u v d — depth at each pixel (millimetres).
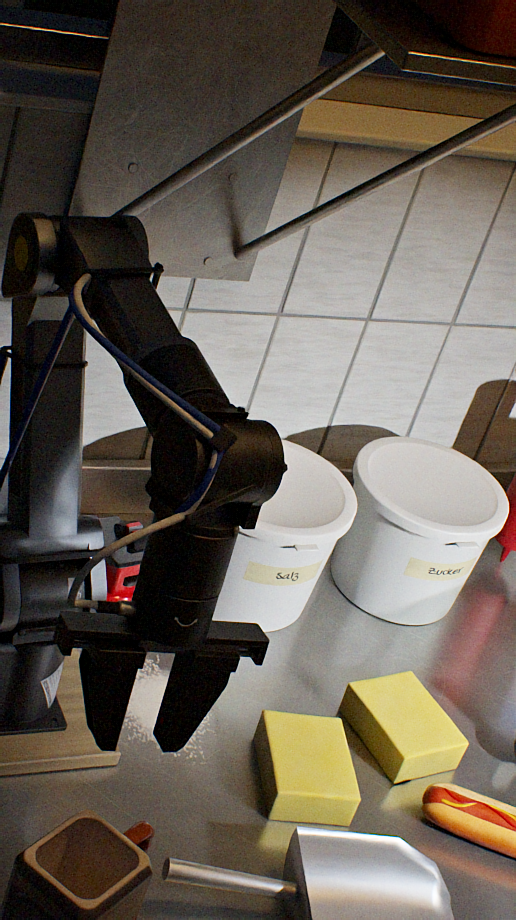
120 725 1103
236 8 1370
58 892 1096
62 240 1174
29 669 1318
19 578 1275
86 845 1179
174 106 1407
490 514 1611
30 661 1313
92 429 1610
